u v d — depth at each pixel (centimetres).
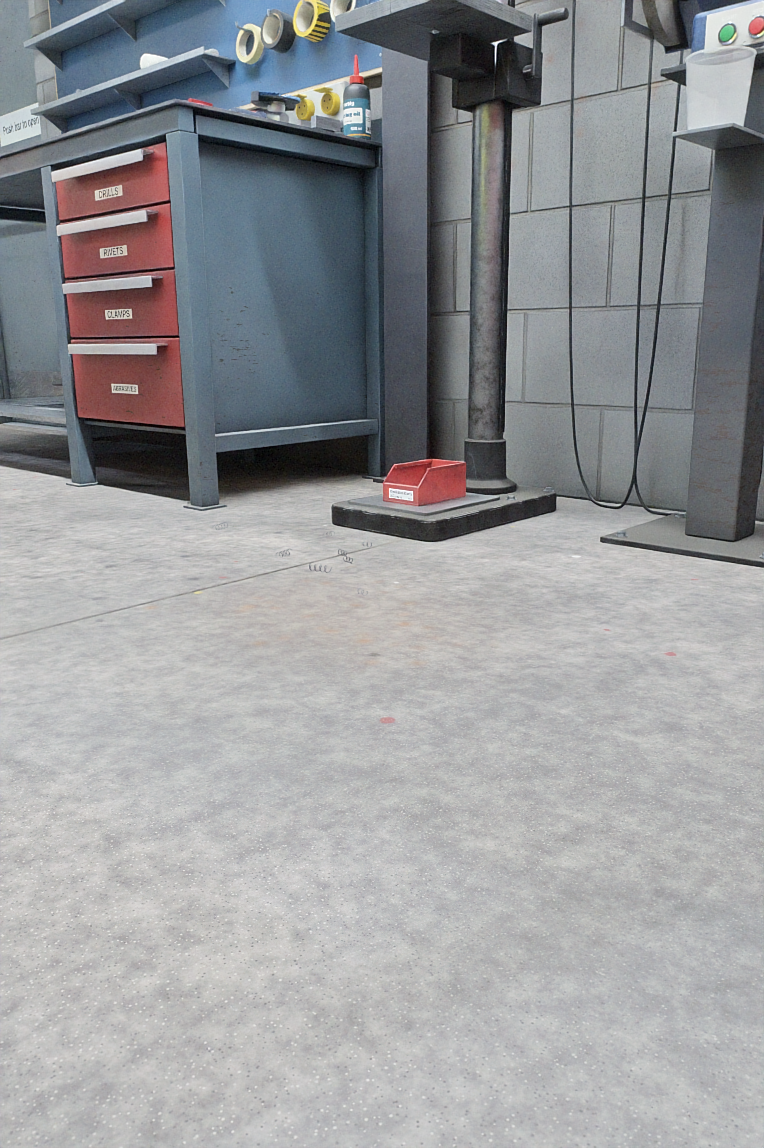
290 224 226.1
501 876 67.5
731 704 98.6
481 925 61.9
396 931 61.4
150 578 153.6
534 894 65.3
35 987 56.4
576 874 67.7
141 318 217.7
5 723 95.6
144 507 219.4
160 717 96.6
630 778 82.2
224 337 217.3
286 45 253.3
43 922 62.7
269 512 211.3
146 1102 47.8
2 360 444.4
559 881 66.8
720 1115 46.6
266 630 125.3
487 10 165.0
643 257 200.9
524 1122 46.3
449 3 160.0
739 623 126.3
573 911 63.3
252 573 156.1
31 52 376.9
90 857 70.6
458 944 60.0
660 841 71.9
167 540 182.7
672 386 202.2
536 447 229.6
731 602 136.3
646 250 200.1
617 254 204.9
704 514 172.7
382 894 65.5
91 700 101.5
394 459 249.8
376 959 58.6
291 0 252.6
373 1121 46.5
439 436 250.2
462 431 244.5
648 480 210.6
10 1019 53.8
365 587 146.4
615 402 212.4
